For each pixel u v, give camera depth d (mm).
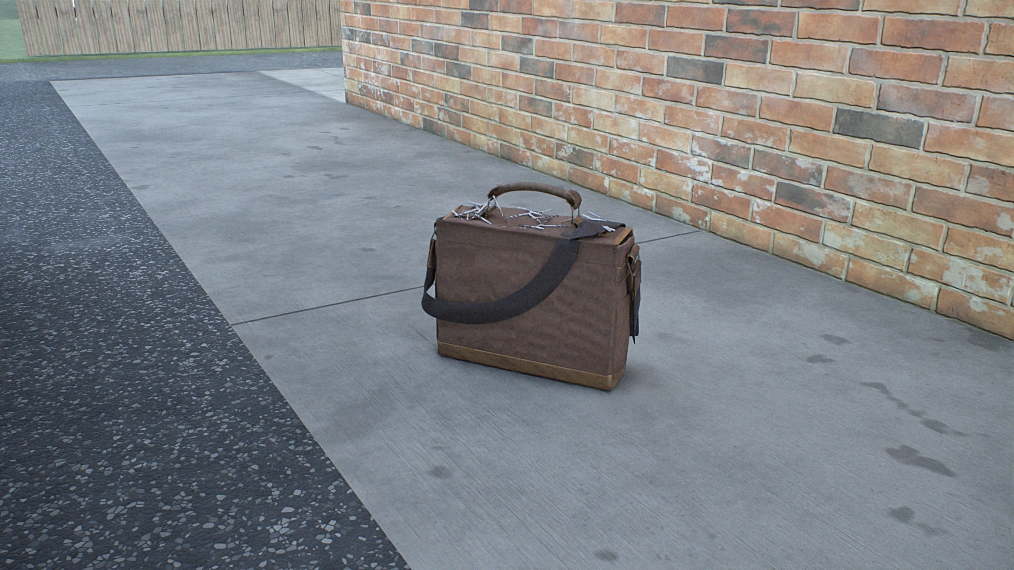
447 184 3114
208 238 2447
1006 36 1718
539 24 3135
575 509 1232
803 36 2141
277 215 2687
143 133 3989
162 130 4070
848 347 1788
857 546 1161
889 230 2033
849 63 2042
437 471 1320
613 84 2829
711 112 2466
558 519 1208
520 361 1632
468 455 1365
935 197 1916
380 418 1474
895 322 1922
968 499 1270
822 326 1894
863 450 1398
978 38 1767
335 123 4329
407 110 4281
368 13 4475
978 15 1758
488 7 3422
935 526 1206
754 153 2354
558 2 3008
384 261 2275
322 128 4186
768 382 1628
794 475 1324
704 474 1323
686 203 2631
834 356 1744
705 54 2443
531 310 1578
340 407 1510
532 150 3340
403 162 3464
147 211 2709
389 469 1324
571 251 1495
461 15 3624
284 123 4307
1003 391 1606
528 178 3225
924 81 1887
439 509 1227
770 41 2233
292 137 3948
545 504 1242
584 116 3002
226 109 4711
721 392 1586
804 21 2130
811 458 1372
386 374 1636
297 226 2575
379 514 1213
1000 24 1724
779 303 2024
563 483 1294
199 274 2157
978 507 1251
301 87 5647
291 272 2181
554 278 1527
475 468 1330
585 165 3052
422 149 3725
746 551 1147
